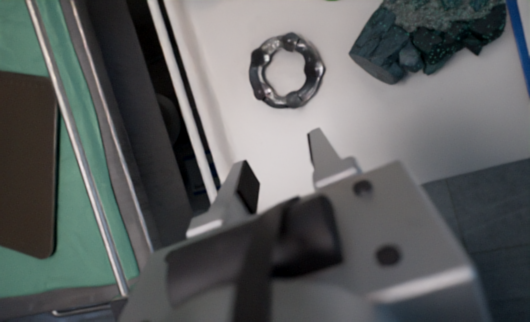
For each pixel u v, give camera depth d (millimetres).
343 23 355
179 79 366
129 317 106
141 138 461
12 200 430
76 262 418
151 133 485
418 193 93
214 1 393
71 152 402
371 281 77
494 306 1111
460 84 330
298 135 383
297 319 61
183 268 97
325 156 147
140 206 389
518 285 1083
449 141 339
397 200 95
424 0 292
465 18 274
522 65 312
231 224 125
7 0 404
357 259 84
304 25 367
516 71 316
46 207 414
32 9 335
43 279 439
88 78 384
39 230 422
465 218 1106
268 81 386
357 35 353
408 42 300
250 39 386
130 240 393
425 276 71
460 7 278
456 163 339
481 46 288
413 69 306
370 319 67
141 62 510
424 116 343
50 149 401
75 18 380
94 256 409
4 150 425
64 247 422
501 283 1097
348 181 114
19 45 406
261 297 62
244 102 397
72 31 383
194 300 72
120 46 473
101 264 407
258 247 79
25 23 400
